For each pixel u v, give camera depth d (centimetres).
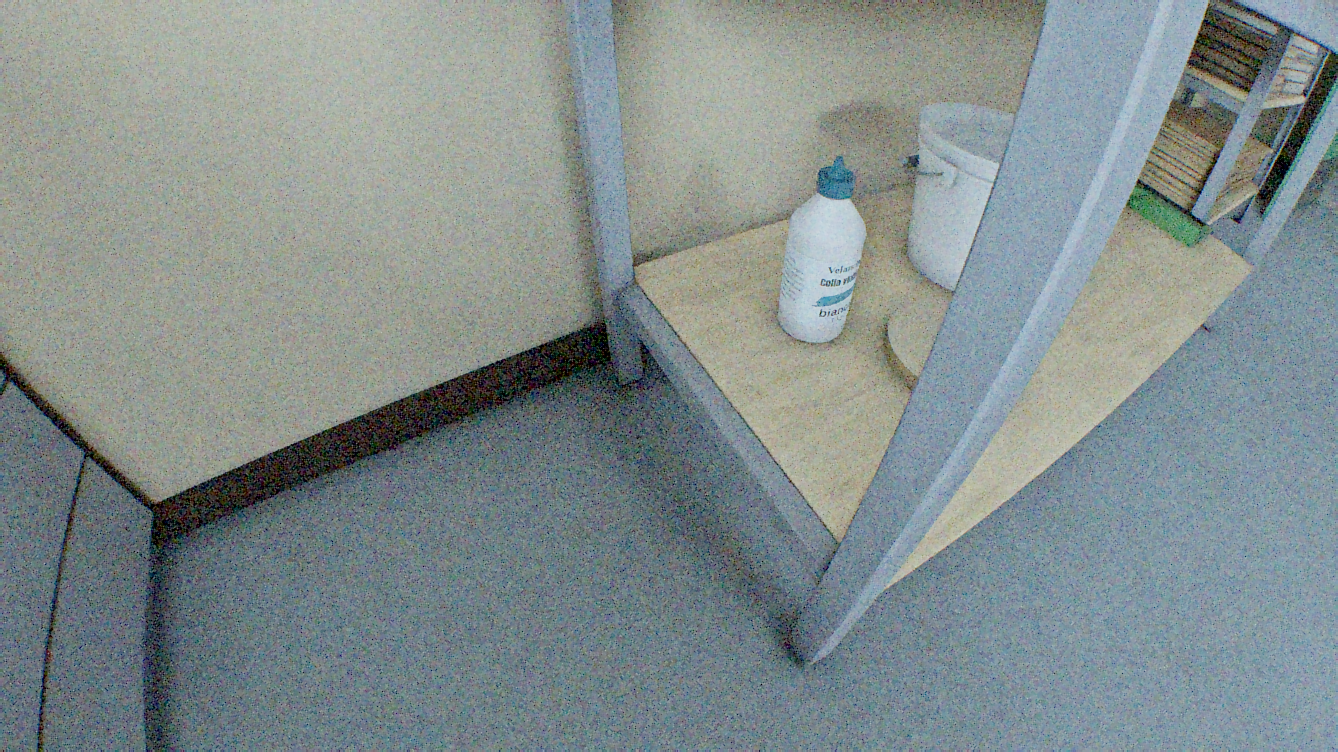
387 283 64.4
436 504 74.4
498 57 52.8
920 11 72.4
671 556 69.1
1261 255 78.7
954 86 87.1
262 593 63.8
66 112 31.6
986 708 53.4
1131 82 11.7
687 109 68.4
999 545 67.5
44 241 36.7
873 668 58.1
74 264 40.2
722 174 78.6
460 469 78.4
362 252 60.0
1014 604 61.7
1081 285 18.9
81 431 50.8
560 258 75.3
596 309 84.9
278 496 74.8
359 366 70.0
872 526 34.7
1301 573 56.8
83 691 35.4
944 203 64.6
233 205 47.9
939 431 25.7
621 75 61.0
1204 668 51.3
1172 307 71.0
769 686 57.5
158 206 42.9
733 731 54.3
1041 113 14.9
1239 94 76.1
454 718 54.9
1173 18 10.1
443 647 60.6
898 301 71.1
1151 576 61.5
